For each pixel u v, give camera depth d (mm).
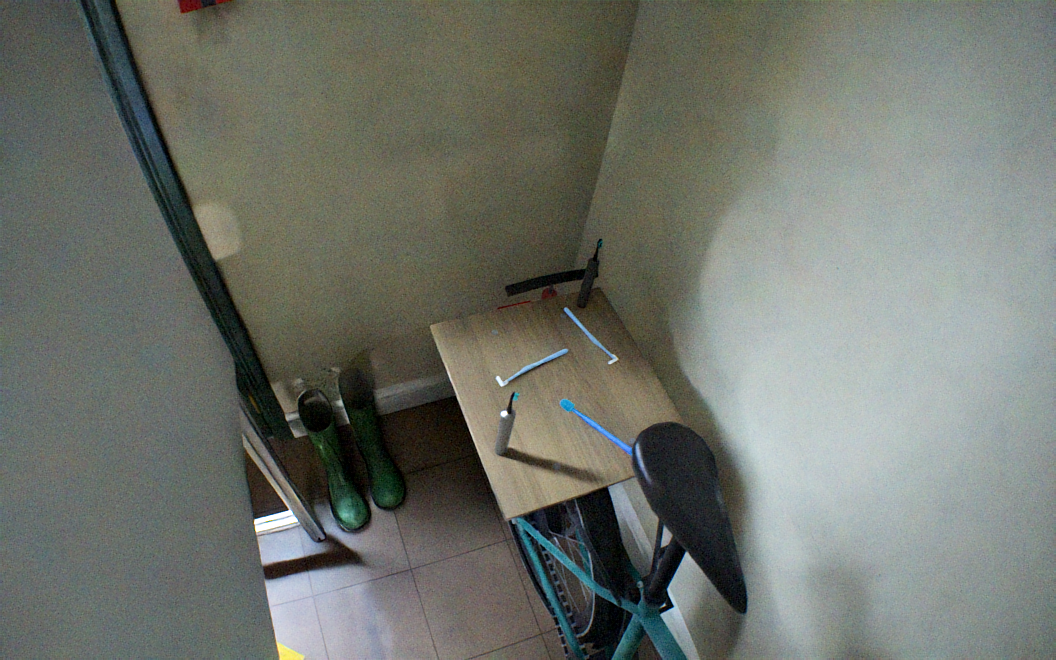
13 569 191
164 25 640
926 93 385
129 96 700
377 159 990
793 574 843
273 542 1552
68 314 306
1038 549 340
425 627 1426
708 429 1037
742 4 600
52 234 297
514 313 1050
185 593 388
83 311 330
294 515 1326
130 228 457
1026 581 355
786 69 582
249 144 873
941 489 508
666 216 988
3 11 217
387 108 901
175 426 480
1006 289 364
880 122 470
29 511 218
